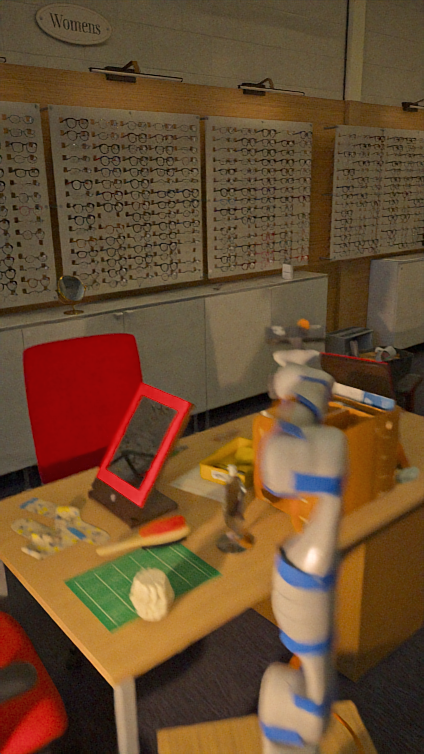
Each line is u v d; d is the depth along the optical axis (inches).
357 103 184.70
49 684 55.65
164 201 144.16
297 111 171.58
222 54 151.68
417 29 198.62
